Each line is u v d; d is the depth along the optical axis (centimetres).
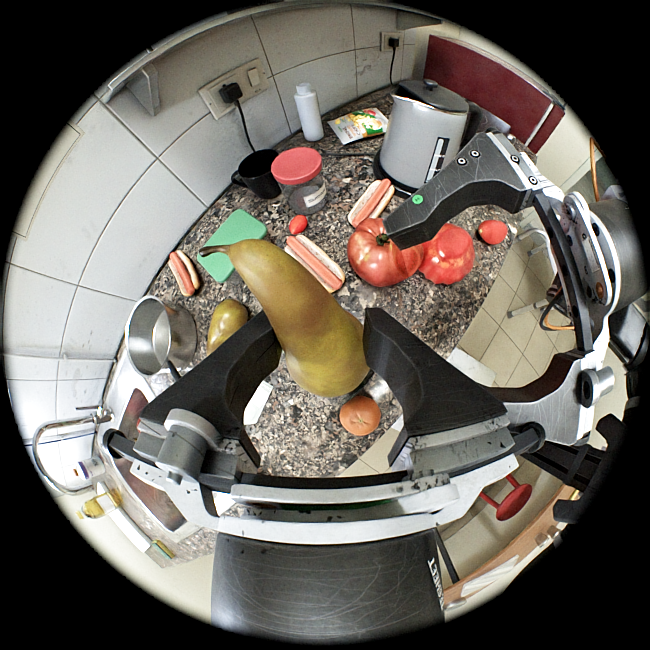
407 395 8.6
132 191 24.2
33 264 10.1
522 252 113.5
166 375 39.5
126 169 19.9
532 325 107.0
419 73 44.5
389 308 36.0
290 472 34.3
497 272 34.2
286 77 26.5
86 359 31.4
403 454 5.7
